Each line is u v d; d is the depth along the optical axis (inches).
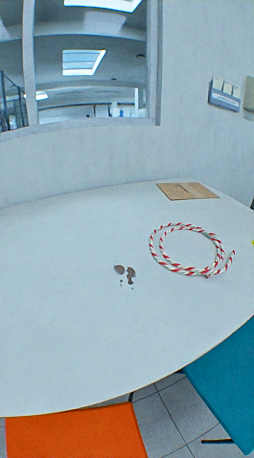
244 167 47.94
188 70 24.10
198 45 20.70
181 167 38.16
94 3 43.04
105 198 27.32
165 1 12.99
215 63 24.16
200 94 28.29
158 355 8.45
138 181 35.85
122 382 7.04
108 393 6.44
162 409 19.80
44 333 9.17
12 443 5.35
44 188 28.17
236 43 21.22
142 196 28.03
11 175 23.92
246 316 10.06
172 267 14.25
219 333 9.31
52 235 18.65
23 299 11.21
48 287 12.52
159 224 20.77
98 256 15.93
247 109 34.14
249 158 46.49
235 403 10.20
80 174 29.77
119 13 54.29
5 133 20.79
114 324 10.27
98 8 47.18
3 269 13.62
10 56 77.99
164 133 31.39
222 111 32.63
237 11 14.77
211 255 15.99
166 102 27.36
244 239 18.14
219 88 27.90
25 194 27.04
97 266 14.83
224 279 13.32
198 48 21.17
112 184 33.78
